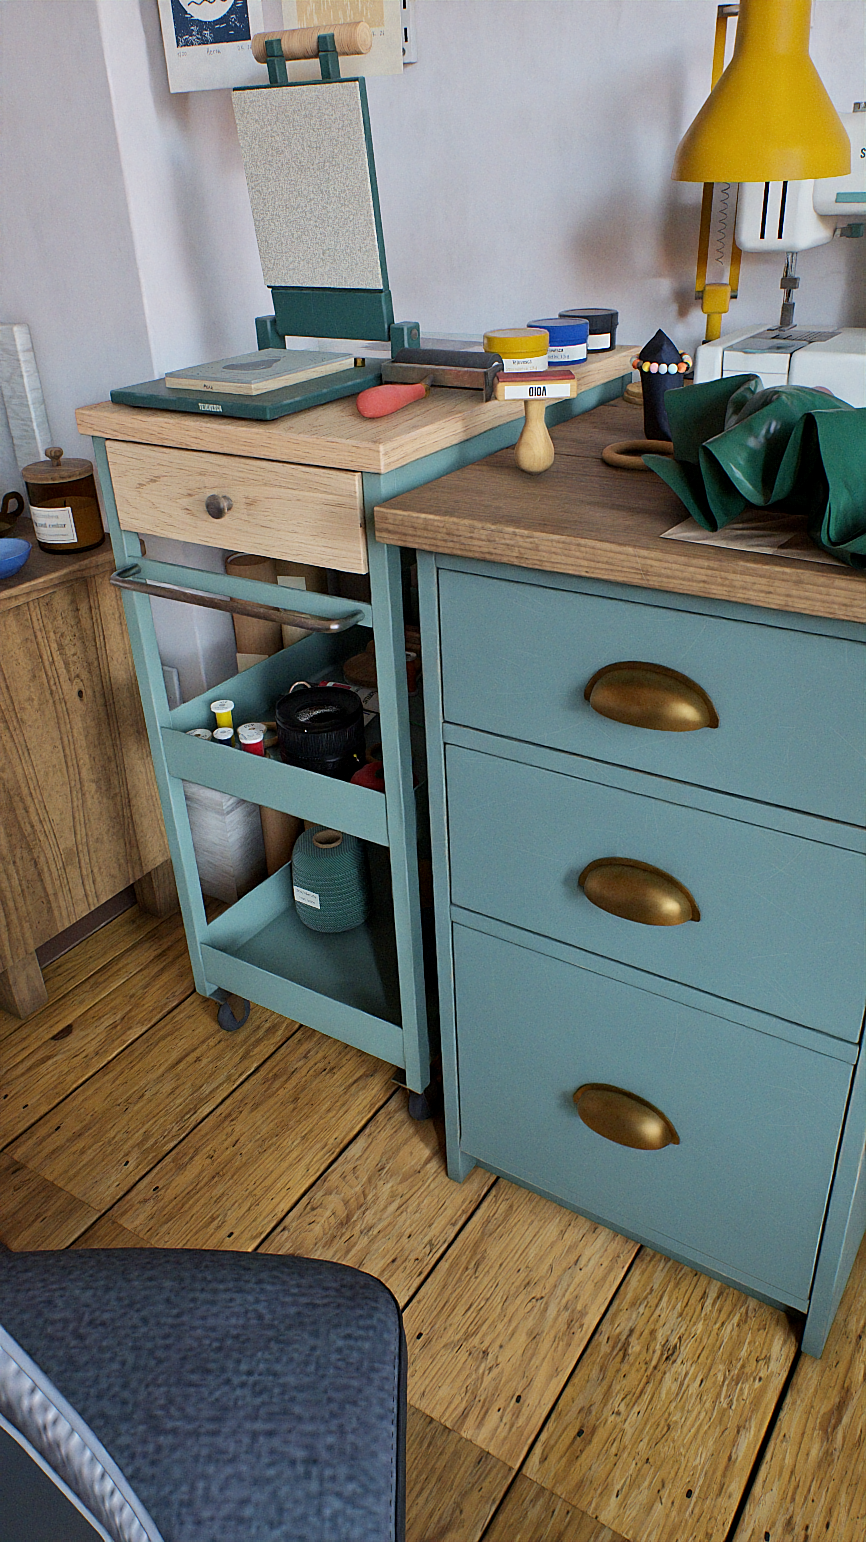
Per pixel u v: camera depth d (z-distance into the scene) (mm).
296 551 953
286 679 1363
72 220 1272
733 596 702
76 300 1323
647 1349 1018
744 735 769
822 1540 875
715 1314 1046
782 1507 897
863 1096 848
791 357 994
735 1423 957
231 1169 1218
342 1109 1288
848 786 743
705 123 786
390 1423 531
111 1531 208
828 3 1054
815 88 767
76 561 1313
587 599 790
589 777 857
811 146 761
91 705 1393
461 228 1350
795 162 762
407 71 1302
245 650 1461
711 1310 1050
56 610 1312
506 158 1283
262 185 1051
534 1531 888
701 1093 938
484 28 1234
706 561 702
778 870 801
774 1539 877
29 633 1288
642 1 1138
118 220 1235
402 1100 1297
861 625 691
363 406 916
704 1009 896
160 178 1244
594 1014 967
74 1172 1222
